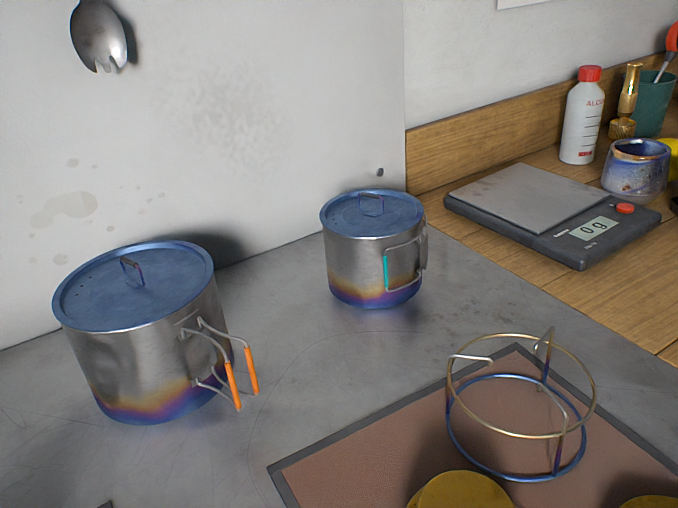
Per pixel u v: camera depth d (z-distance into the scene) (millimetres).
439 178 726
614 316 485
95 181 495
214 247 590
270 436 403
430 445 382
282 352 480
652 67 878
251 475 376
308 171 613
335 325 506
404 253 495
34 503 371
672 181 694
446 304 519
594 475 352
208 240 583
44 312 521
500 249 593
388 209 522
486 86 721
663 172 613
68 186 485
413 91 660
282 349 484
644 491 340
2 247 477
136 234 537
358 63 589
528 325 484
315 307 531
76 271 435
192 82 504
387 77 617
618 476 350
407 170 691
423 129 675
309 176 617
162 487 374
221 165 554
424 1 615
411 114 673
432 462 370
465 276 555
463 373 437
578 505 336
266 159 579
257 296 555
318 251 619
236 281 581
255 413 423
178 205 548
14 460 404
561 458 365
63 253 507
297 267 595
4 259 482
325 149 613
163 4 464
